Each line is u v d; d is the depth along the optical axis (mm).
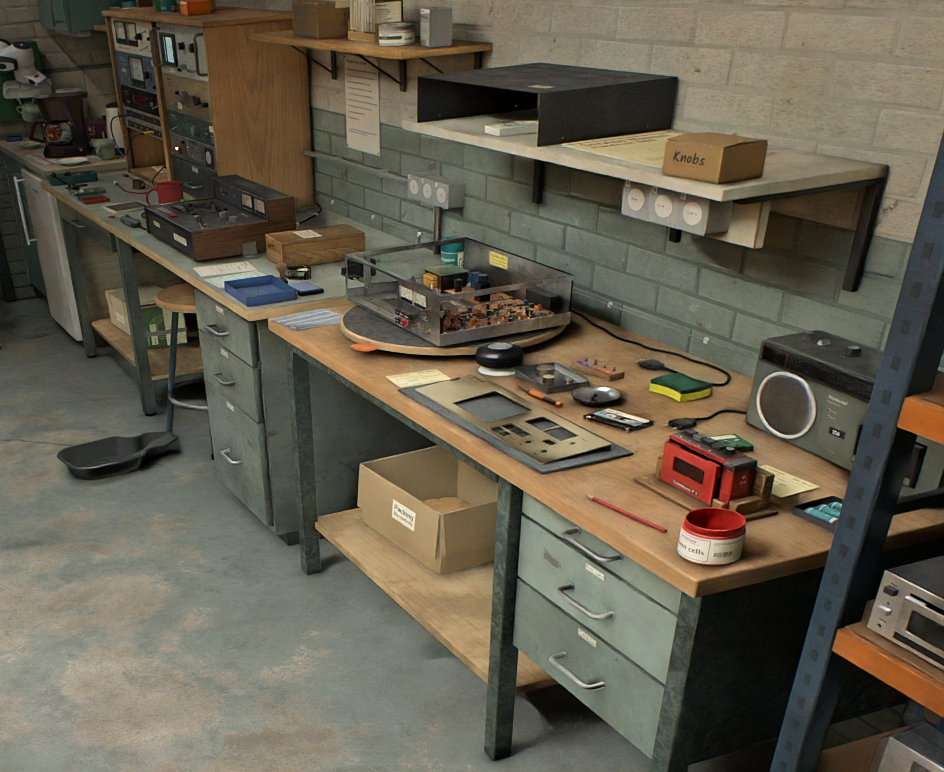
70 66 5351
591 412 2143
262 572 3247
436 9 2661
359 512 3148
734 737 1938
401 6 2863
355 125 3440
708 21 2100
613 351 2425
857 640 1525
